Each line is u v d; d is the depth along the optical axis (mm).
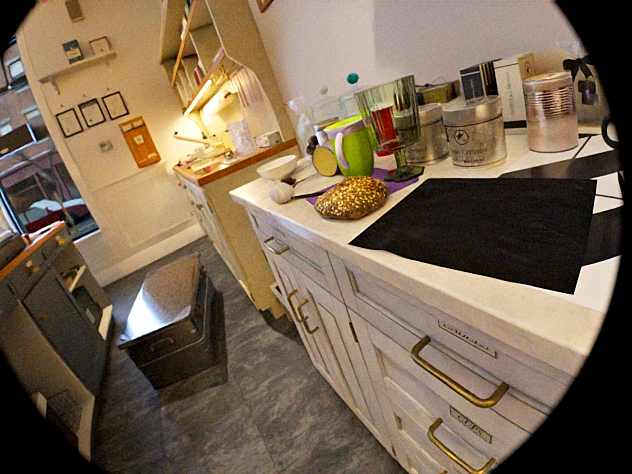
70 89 2692
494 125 389
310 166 845
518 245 242
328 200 431
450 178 427
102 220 3010
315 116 1284
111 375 1624
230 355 1502
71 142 2776
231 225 1449
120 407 1356
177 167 2778
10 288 1081
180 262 2027
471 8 553
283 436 1001
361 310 476
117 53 2839
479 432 325
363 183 426
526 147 434
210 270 2567
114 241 3108
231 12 1291
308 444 944
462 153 425
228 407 1196
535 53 488
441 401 384
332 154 636
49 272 1511
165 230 3341
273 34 1272
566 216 248
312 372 1238
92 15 2654
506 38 523
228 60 1486
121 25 2805
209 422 1148
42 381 1191
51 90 2608
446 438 403
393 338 417
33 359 1166
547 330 162
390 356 455
